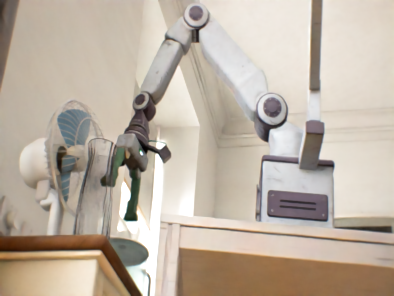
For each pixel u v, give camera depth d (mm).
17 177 2048
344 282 1536
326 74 4301
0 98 1966
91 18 2635
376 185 4411
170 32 1885
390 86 4330
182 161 4198
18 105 2066
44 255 1498
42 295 1472
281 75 4348
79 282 1464
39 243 1500
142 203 3905
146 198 3977
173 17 3759
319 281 1544
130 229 3981
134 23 3123
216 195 4633
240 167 4673
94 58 2653
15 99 2050
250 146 4716
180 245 1385
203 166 4335
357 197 4409
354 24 3949
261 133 1797
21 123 2081
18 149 2059
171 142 4266
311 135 1533
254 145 4707
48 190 1738
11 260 1522
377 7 3833
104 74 2749
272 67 4298
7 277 1507
